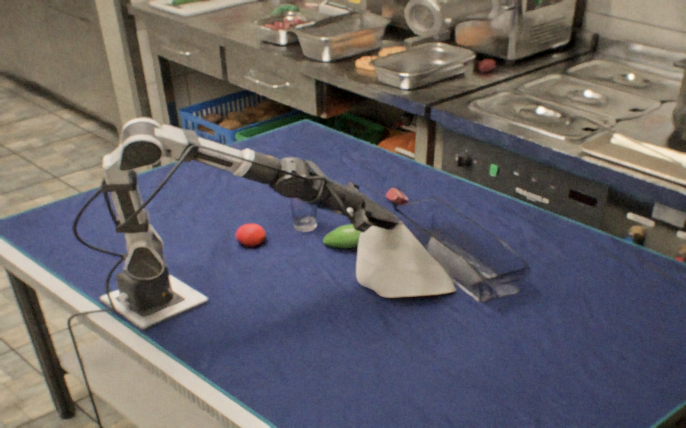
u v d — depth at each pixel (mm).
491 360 1550
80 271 1812
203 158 1495
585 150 1966
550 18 2460
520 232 1925
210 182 2147
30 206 3437
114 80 3385
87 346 2347
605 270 1792
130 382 2219
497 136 2115
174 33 2932
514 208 2018
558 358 1553
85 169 3709
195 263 1833
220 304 1706
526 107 2222
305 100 2600
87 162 3766
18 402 2462
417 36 2614
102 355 2313
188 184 2139
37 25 3927
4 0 4016
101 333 1684
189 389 1498
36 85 4456
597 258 1831
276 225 1964
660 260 1822
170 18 2893
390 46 2628
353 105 2654
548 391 1478
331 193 1556
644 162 1942
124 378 2232
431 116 2243
